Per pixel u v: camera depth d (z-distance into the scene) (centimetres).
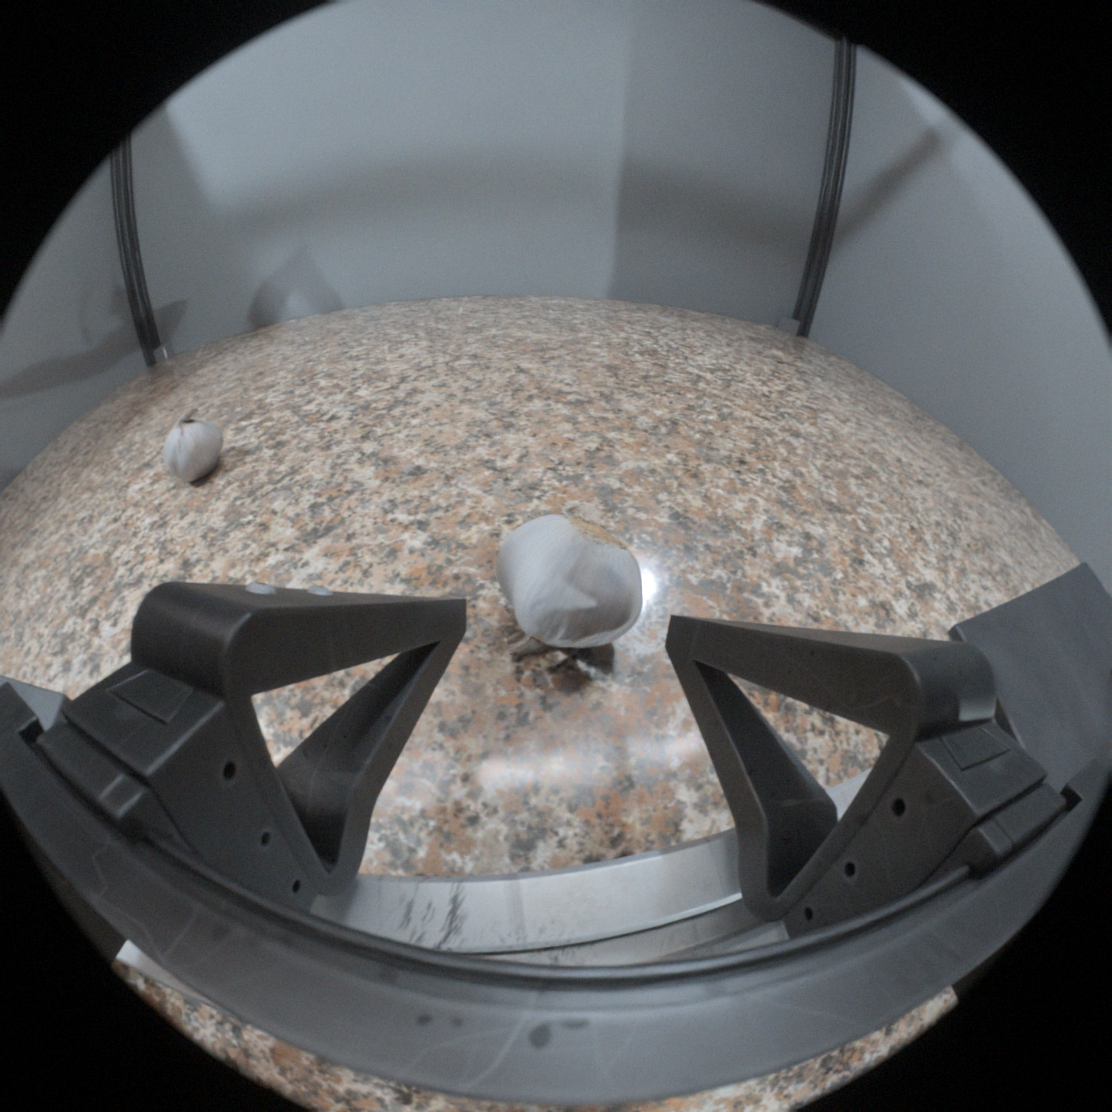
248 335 60.2
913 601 16.9
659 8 24.2
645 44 32.2
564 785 10.9
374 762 6.0
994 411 36.7
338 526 18.6
